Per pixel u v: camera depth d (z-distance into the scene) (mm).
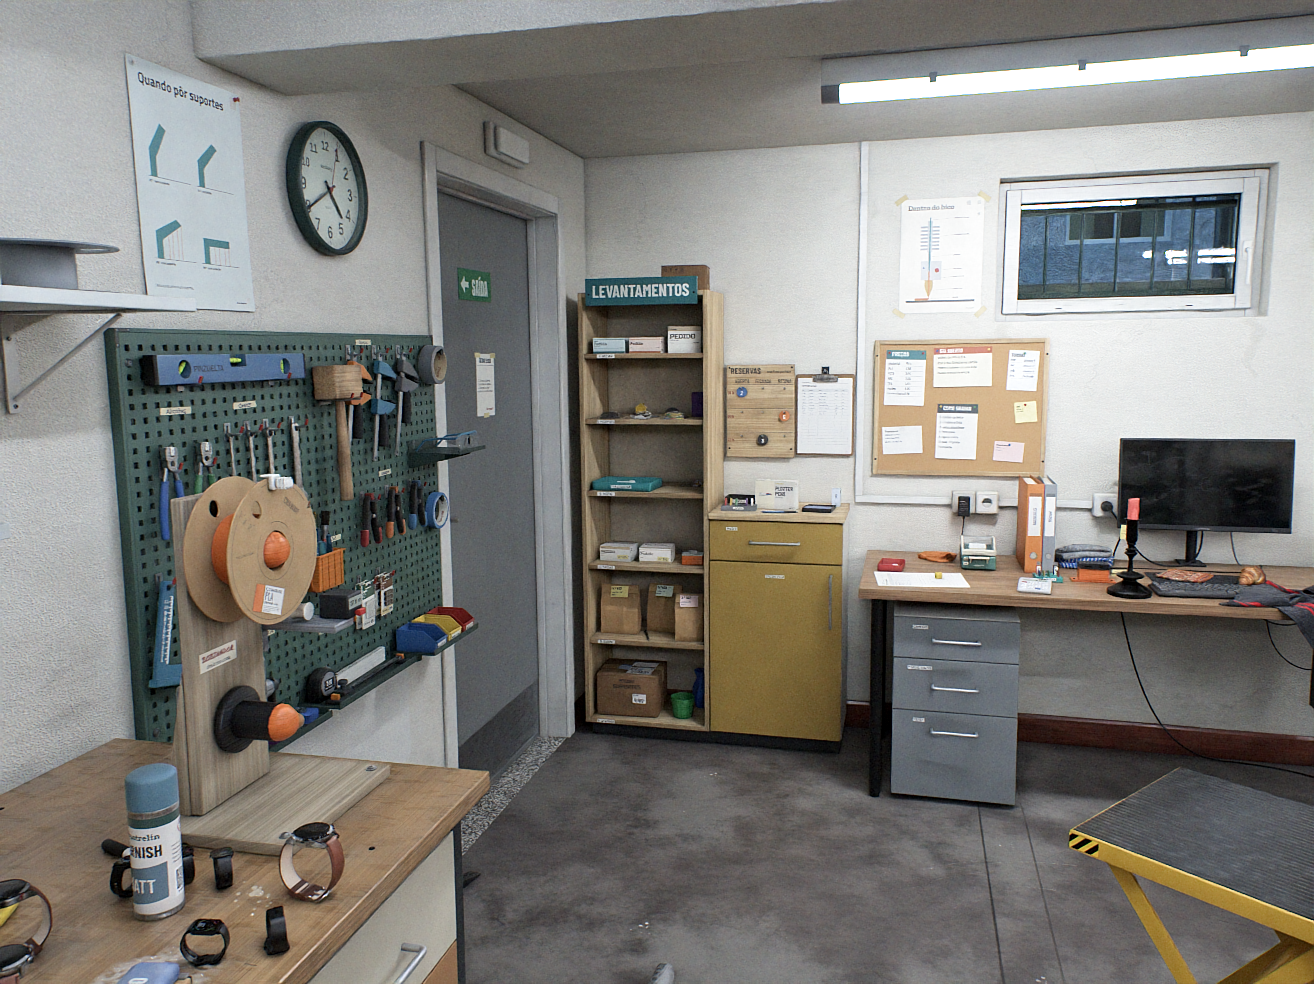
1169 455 3604
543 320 3886
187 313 1914
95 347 1704
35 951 1110
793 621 3844
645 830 3304
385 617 2604
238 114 2042
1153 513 3628
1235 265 3728
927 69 2698
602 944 2682
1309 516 3686
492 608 3607
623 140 3799
